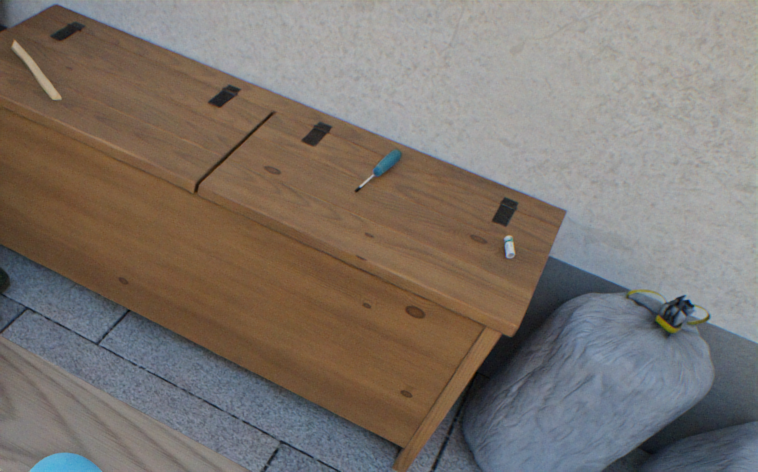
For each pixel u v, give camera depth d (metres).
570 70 1.293
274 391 1.671
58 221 1.603
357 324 1.375
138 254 1.545
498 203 1.415
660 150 1.303
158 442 0.518
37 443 0.505
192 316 1.583
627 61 1.244
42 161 1.512
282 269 1.380
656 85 1.245
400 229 1.322
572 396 1.352
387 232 1.312
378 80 1.469
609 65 1.260
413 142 1.513
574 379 1.340
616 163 1.351
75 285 1.805
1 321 1.701
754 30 1.137
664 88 1.242
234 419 1.606
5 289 1.741
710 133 1.250
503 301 1.232
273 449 1.569
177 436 0.523
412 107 1.469
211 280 1.488
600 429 1.360
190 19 1.584
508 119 1.395
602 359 1.290
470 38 1.339
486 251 1.313
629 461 1.670
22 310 1.735
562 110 1.339
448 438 1.653
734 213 1.307
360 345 1.403
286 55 1.530
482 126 1.426
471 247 1.315
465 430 1.603
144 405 1.600
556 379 1.371
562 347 1.344
